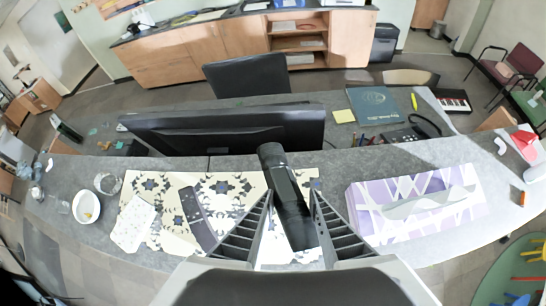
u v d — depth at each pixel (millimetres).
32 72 1699
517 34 1368
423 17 2713
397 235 229
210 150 498
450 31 2634
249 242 81
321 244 99
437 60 2373
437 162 375
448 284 707
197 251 275
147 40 1578
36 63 1594
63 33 1951
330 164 395
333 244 82
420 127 737
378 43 2043
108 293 566
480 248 849
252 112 403
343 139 803
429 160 380
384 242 225
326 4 1487
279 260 268
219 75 1033
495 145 381
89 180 369
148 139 510
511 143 376
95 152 804
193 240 290
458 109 1668
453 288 666
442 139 412
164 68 1940
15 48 1065
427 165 373
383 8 1857
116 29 1701
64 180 359
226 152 493
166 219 317
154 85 2149
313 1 1644
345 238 85
